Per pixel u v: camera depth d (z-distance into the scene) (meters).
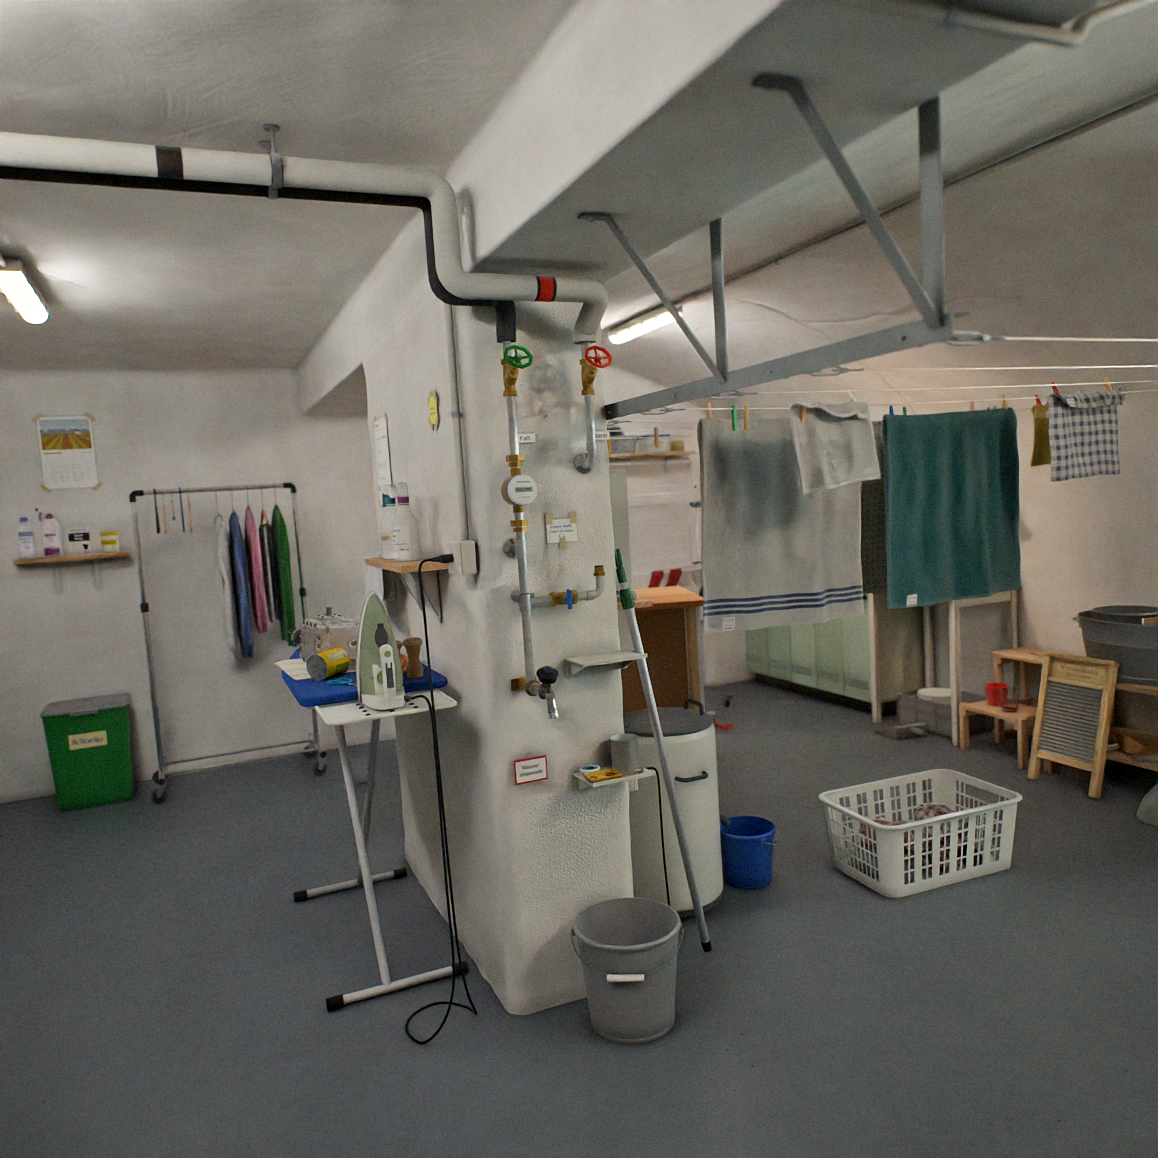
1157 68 1.973
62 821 4.231
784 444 3.030
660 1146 1.888
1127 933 2.619
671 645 4.197
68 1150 1.991
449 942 2.824
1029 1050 2.122
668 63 1.255
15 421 4.500
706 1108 1.995
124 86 1.657
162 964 2.801
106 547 4.588
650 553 5.982
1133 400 3.724
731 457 2.929
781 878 3.129
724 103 1.300
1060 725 3.860
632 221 1.834
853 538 3.172
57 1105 2.149
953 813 2.956
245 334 3.967
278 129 1.869
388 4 1.439
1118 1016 2.230
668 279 3.528
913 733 4.699
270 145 1.948
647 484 5.941
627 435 5.626
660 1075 2.117
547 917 2.417
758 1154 1.848
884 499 3.611
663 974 2.245
